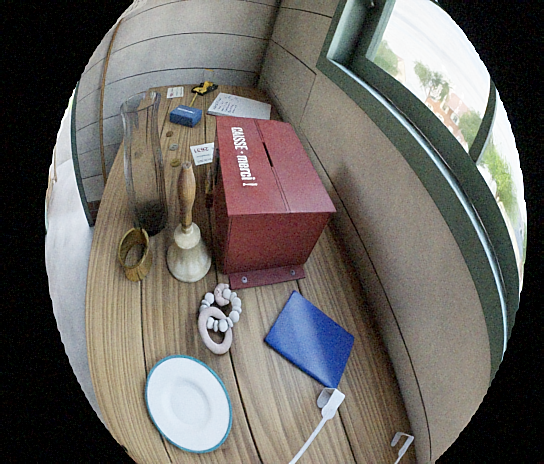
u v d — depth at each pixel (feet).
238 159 1.046
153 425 0.552
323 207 1.045
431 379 0.812
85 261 3.036
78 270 2.804
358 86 1.247
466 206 0.711
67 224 3.053
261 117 2.217
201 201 1.365
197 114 1.810
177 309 0.938
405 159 0.997
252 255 1.096
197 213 1.301
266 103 2.601
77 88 1.163
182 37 2.197
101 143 2.287
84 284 2.771
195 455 0.552
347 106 1.433
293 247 1.174
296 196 1.024
